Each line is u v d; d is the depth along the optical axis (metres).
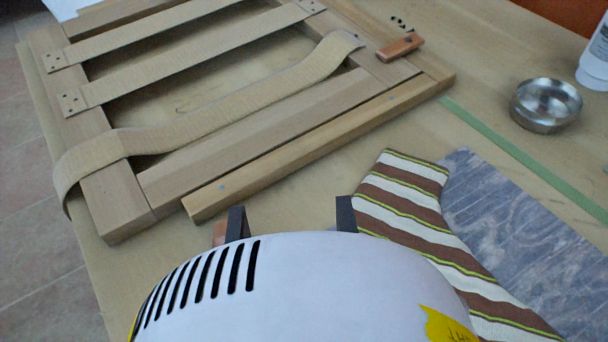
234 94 0.513
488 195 0.390
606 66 0.446
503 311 0.312
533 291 0.330
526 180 0.401
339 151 0.442
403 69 0.487
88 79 0.528
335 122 0.443
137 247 0.386
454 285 0.328
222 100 0.507
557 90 0.456
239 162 0.414
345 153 0.440
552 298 0.325
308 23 0.564
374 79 0.480
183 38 0.603
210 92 0.521
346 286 0.070
